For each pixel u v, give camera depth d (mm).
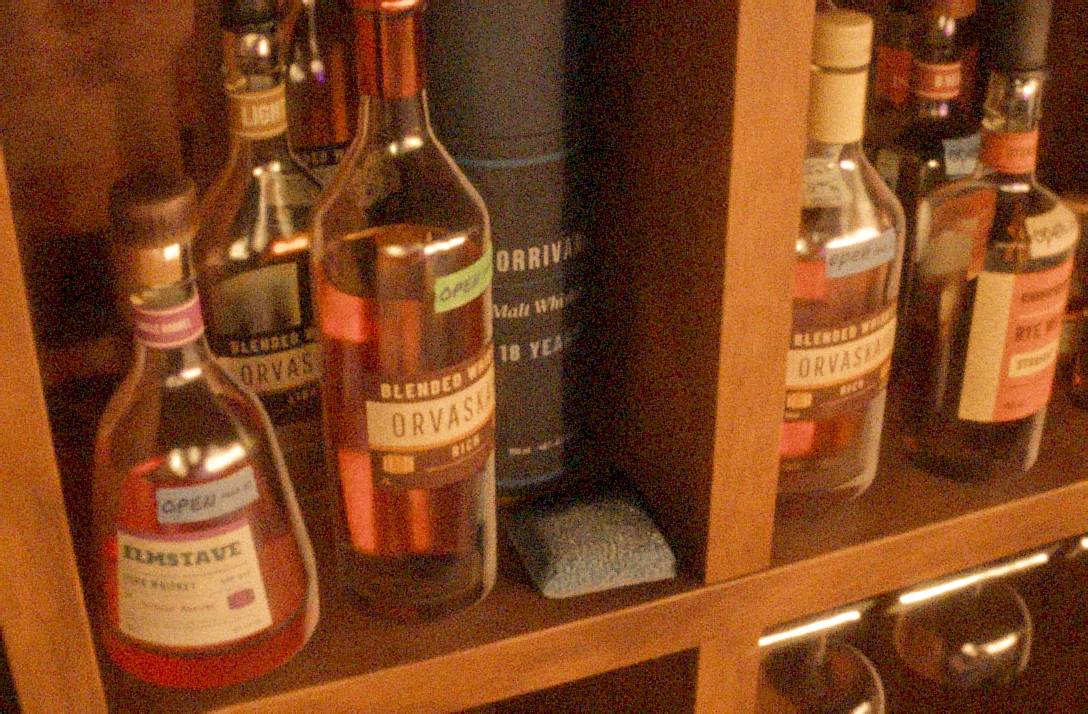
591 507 820
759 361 739
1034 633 1106
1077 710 1069
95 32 878
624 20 761
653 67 739
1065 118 974
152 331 672
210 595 699
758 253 710
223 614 705
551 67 741
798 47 668
